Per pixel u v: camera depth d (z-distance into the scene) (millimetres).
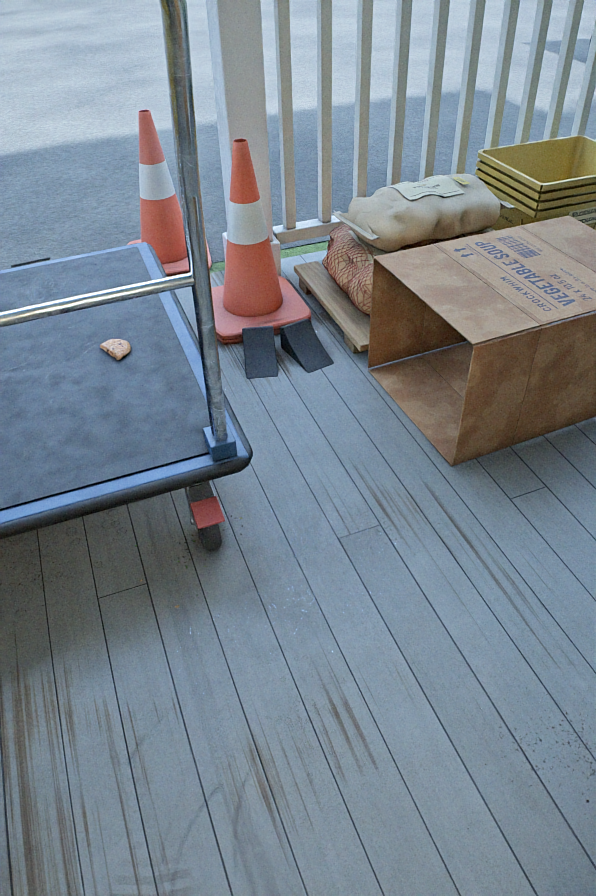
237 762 917
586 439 1408
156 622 1094
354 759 917
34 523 1002
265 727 955
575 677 999
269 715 969
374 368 1614
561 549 1187
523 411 1329
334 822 854
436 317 1594
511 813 855
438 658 1032
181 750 932
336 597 1124
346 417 1482
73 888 798
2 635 1079
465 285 1305
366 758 917
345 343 1700
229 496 1308
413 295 1521
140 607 1117
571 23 1839
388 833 842
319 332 1749
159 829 852
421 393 1535
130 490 1043
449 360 1632
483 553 1186
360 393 1547
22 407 1201
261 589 1140
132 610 1112
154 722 964
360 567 1170
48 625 1093
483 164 1913
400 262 1385
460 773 897
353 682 1005
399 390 1545
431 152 1946
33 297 1511
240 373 1618
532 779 887
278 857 824
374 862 817
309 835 843
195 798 881
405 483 1323
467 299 1264
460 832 840
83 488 1046
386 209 1597
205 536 1132
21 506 1019
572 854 813
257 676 1017
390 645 1052
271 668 1027
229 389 1571
